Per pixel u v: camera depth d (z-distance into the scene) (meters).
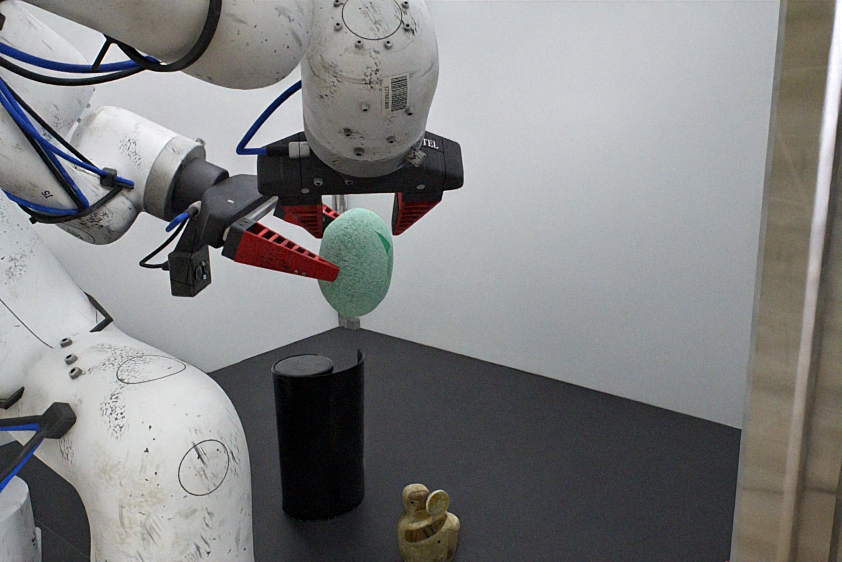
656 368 1.099
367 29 0.407
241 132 1.250
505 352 1.265
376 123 0.438
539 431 1.044
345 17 0.409
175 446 0.357
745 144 0.958
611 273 1.112
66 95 0.642
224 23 0.344
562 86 1.099
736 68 0.945
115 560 0.368
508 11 1.128
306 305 1.412
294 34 0.368
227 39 0.350
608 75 1.052
